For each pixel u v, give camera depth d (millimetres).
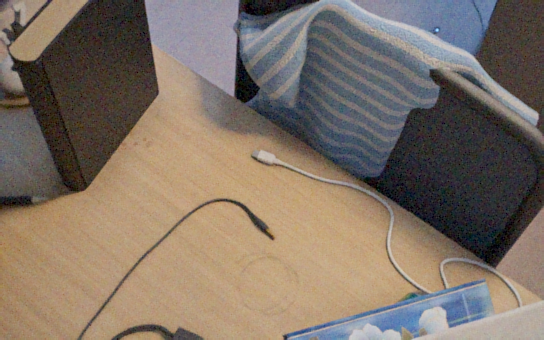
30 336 777
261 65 851
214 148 903
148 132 912
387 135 867
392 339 713
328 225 855
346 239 847
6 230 838
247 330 789
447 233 919
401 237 851
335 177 888
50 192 865
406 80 791
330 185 882
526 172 769
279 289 814
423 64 771
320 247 841
